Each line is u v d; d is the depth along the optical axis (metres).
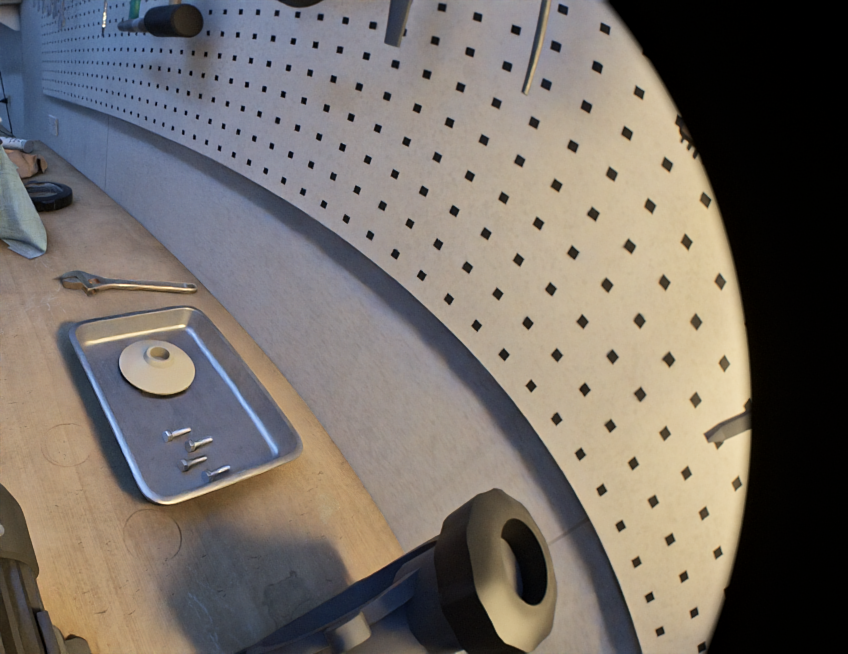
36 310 0.631
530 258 0.154
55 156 1.287
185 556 0.376
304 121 0.331
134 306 0.642
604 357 0.105
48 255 0.753
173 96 0.543
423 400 0.320
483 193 0.175
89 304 0.643
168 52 0.496
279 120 0.365
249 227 0.531
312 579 0.351
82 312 0.628
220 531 0.393
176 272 0.721
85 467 0.444
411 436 0.344
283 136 0.372
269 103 0.366
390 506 0.385
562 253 0.123
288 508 0.407
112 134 0.862
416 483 0.342
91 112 0.932
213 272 0.662
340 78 0.255
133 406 0.497
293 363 0.525
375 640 0.163
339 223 0.349
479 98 0.133
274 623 0.325
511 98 0.106
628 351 0.082
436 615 0.137
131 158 0.815
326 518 0.396
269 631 0.321
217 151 0.503
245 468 0.438
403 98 0.203
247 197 0.510
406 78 0.188
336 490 0.420
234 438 0.466
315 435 0.474
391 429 0.372
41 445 0.463
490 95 0.122
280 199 0.448
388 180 0.266
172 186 0.697
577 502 0.144
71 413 0.494
